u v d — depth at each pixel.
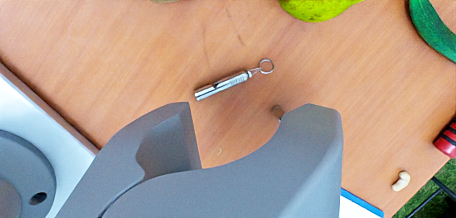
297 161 0.107
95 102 0.263
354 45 0.310
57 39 0.235
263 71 0.284
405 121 0.376
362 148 0.375
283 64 0.297
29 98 0.234
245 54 0.282
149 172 0.136
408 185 0.432
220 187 0.100
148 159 0.136
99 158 0.123
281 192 0.095
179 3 0.248
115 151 0.126
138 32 0.249
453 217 1.804
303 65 0.303
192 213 0.092
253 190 0.097
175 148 0.159
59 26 0.232
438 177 1.721
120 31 0.245
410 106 0.367
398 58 0.332
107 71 0.255
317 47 0.299
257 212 0.089
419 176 0.430
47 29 0.230
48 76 0.244
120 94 0.266
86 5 0.231
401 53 0.330
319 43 0.298
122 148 0.127
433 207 1.809
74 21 0.233
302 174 0.100
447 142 0.385
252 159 0.110
